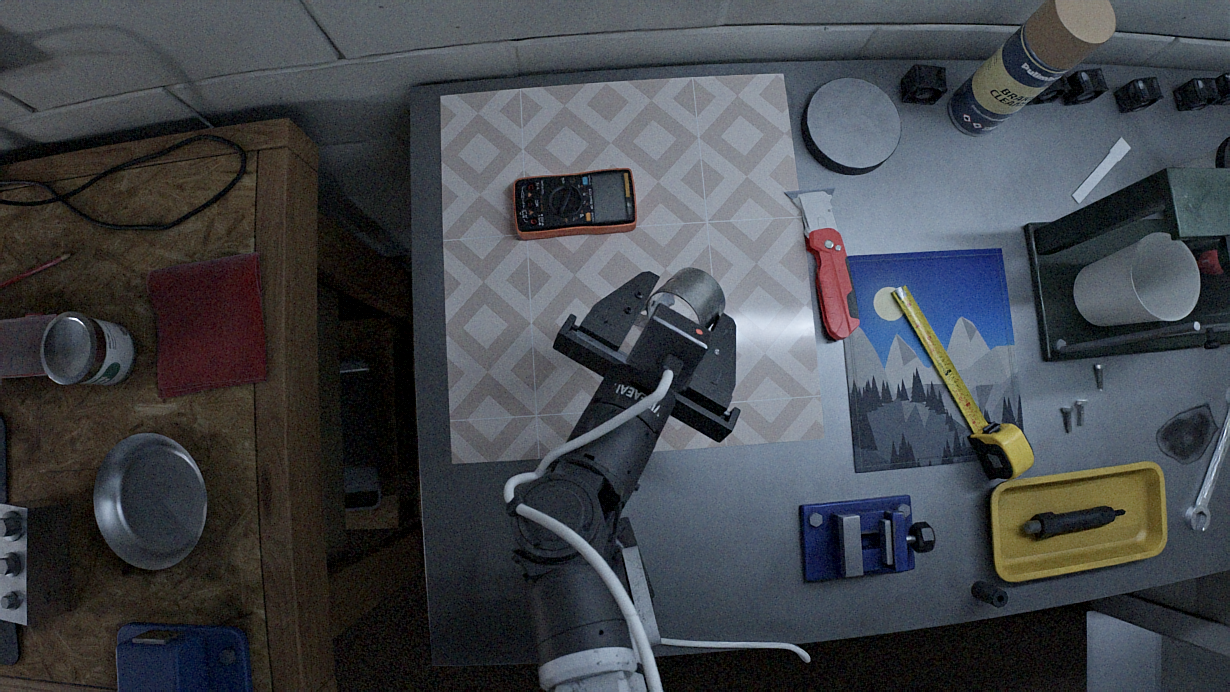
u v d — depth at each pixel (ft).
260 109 2.461
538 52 2.265
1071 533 2.153
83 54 1.897
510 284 2.292
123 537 2.133
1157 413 2.201
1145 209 1.687
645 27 2.146
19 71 1.908
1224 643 3.483
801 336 2.255
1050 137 2.326
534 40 2.198
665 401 1.535
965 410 2.198
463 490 2.220
